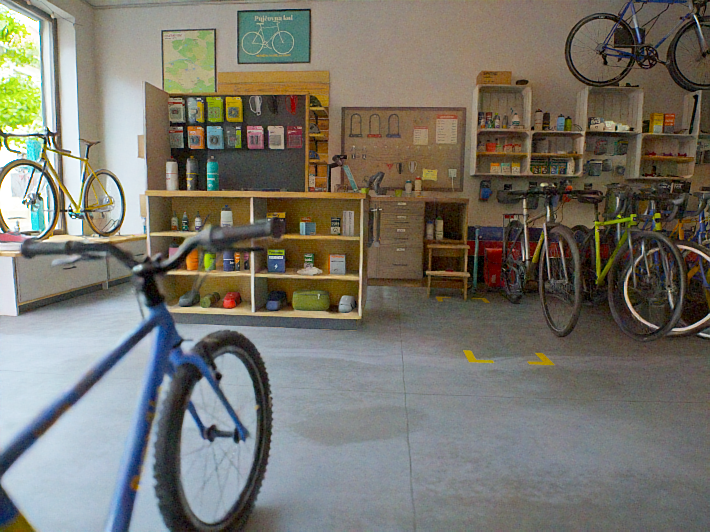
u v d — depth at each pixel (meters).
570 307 3.710
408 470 1.355
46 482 1.238
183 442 1.487
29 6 4.193
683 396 1.912
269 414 1.271
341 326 2.910
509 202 4.691
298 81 4.776
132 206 5.106
